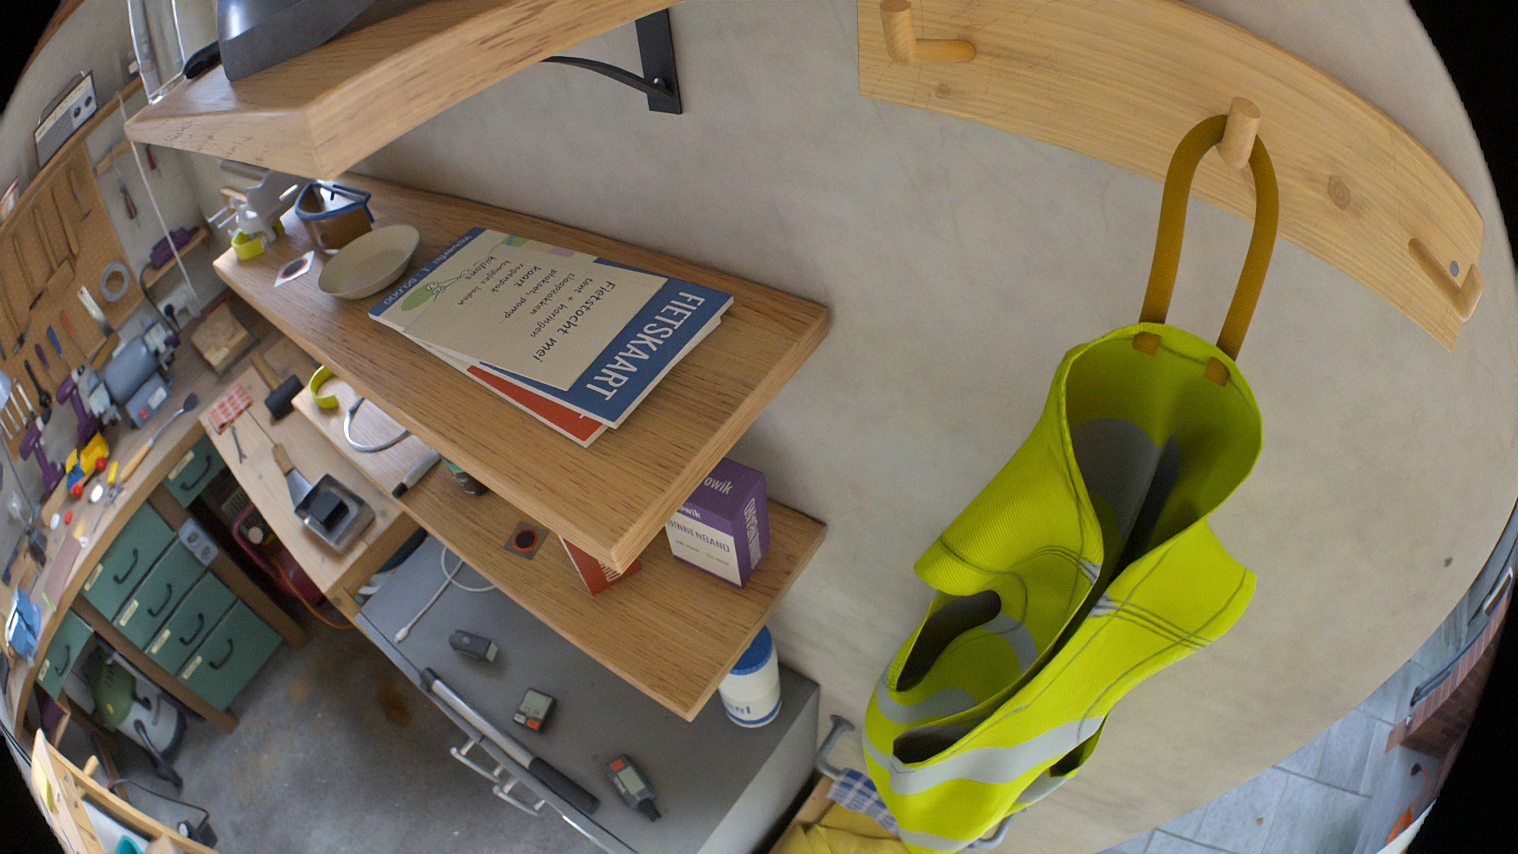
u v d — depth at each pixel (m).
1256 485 0.296
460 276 0.457
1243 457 0.175
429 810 1.500
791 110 0.333
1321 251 0.187
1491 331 0.120
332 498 1.027
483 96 0.463
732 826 0.812
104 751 1.305
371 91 0.133
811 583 0.678
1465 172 0.095
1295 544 0.295
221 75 0.257
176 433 1.276
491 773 0.958
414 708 1.715
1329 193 0.170
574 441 0.356
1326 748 1.219
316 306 0.484
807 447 0.528
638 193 0.445
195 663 1.432
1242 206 0.205
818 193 0.362
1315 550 0.286
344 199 0.625
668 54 0.343
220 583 1.486
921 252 0.349
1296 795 1.161
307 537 1.012
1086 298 0.304
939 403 0.415
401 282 0.486
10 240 0.807
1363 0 0.100
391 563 1.144
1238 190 0.202
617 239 0.491
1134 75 0.202
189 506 1.754
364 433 0.708
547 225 0.514
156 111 0.291
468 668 0.907
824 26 0.287
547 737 0.833
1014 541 0.227
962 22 0.231
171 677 1.366
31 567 0.968
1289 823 1.107
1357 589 0.271
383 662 1.818
